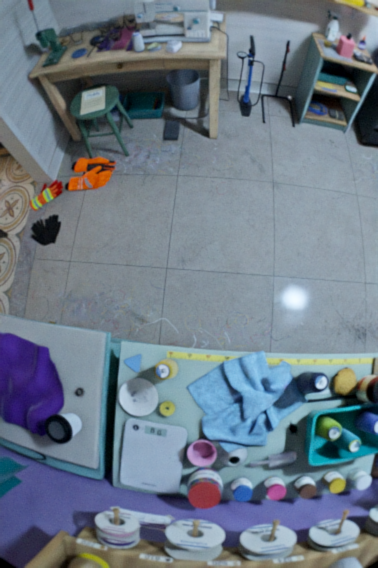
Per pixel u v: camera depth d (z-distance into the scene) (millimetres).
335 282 1684
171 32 1211
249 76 1712
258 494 701
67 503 559
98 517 440
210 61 1288
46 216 1880
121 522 452
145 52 1244
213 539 407
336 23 1195
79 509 545
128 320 1690
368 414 687
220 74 1937
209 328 1660
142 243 1796
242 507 658
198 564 293
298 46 1539
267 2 1225
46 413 734
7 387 783
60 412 768
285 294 1683
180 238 1792
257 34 1509
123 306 1709
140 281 1741
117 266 1769
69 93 1889
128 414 782
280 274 1713
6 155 1906
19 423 753
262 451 738
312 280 1694
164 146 1960
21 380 775
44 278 1775
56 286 1758
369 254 1713
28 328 833
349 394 760
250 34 1520
